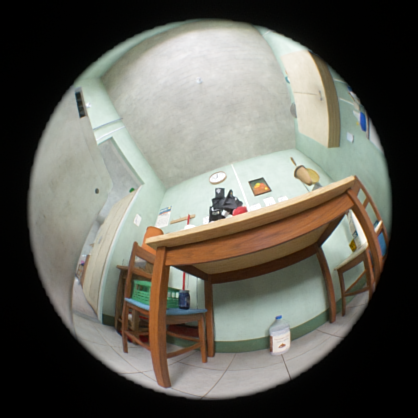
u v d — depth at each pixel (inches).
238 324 22.73
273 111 50.06
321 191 11.15
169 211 70.47
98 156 13.24
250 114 54.09
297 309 18.11
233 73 34.19
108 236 46.80
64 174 5.54
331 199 11.57
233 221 14.50
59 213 5.05
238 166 74.49
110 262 32.17
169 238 16.82
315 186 17.48
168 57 21.83
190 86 40.98
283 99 41.71
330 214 10.57
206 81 39.13
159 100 44.89
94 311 17.70
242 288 30.43
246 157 76.48
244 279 29.27
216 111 53.81
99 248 43.51
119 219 51.62
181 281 39.05
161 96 43.15
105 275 28.16
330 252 22.35
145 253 31.60
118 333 13.57
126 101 38.61
